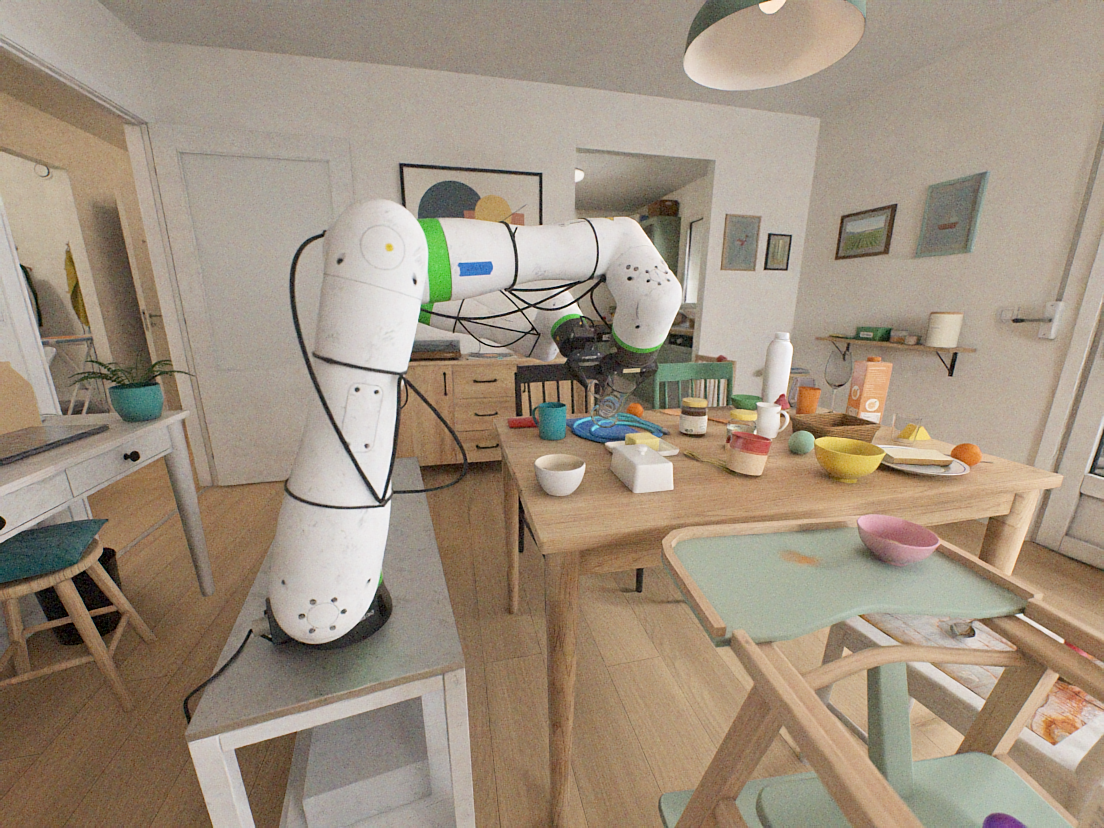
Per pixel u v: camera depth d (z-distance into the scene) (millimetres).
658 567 1911
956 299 2379
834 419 1308
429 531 1034
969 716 745
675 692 1287
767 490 900
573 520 772
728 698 1266
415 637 702
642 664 1389
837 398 3177
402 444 2662
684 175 4614
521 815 969
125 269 3785
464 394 2671
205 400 2582
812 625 506
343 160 2462
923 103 2476
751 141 3097
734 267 3300
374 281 436
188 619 1570
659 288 685
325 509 465
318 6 1994
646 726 1181
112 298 3619
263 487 2727
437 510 2436
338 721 923
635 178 4739
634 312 717
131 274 3856
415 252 456
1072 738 671
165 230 2363
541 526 750
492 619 1588
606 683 1318
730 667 1376
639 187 5098
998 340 2201
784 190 3248
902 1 1926
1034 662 497
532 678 1335
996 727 552
